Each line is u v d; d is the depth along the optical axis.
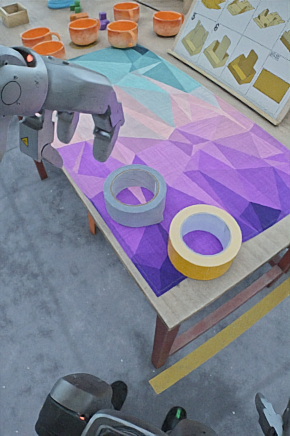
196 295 0.462
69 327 1.202
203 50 0.831
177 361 1.117
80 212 1.548
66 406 0.440
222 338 1.164
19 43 1.024
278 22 0.652
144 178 0.568
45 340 1.168
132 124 0.706
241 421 0.972
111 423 0.383
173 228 0.474
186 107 0.745
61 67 0.237
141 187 0.590
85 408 0.448
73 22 0.955
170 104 0.753
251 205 0.561
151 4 1.239
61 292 1.294
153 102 0.759
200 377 1.077
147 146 0.660
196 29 0.837
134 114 0.729
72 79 0.240
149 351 1.143
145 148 0.656
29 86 0.205
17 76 0.190
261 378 1.062
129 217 0.512
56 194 1.621
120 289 1.301
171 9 1.196
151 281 0.476
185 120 0.713
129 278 1.332
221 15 0.767
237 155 0.640
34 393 1.043
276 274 1.133
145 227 0.536
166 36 1.012
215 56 0.804
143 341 1.167
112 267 1.364
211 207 0.497
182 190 0.585
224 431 0.955
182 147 0.656
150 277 0.480
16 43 1.026
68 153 0.652
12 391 1.043
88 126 0.705
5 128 0.215
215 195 0.576
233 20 0.743
